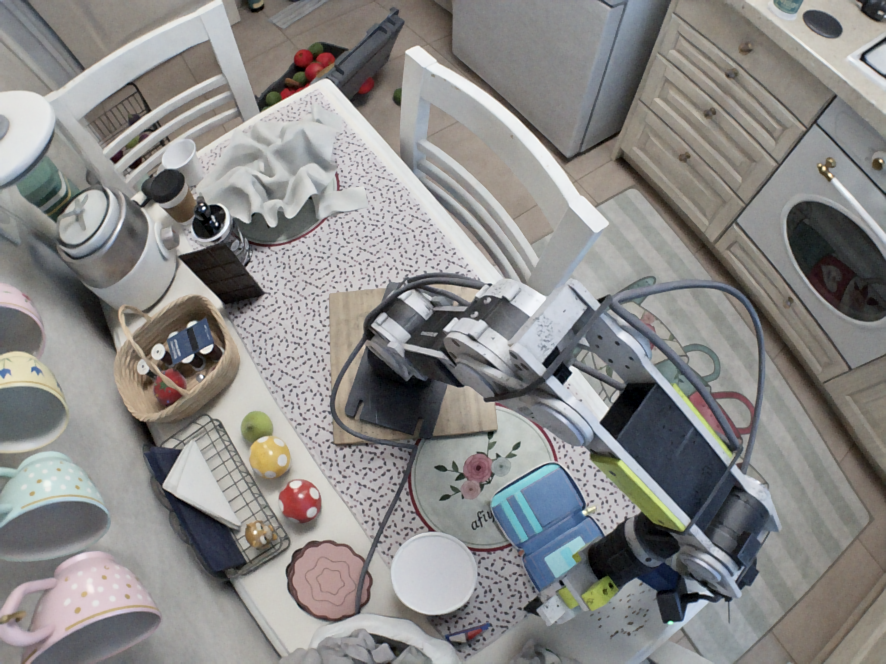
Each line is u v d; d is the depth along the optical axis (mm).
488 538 683
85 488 309
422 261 823
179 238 785
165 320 726
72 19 1599
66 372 584
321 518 689
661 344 327
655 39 1384
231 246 748
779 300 1434
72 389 577
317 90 954
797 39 872
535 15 1383
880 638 1087
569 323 325
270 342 774
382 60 1748
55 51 1670
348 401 723
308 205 858
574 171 1793
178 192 757
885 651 1048
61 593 259
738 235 1451
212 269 681
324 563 653
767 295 1482
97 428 592
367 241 835
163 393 701
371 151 897
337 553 659
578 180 1780
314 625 635
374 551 675
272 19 2105
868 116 837
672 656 648
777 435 1470
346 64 1495
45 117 456
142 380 741
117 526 498
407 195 865
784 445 1459
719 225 1504
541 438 732
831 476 1418
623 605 649
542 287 818
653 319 1601
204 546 589
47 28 1606
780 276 1387
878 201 938
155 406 729
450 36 2044
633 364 344
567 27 1310
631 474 325
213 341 718
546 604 440
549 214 721
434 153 899
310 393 749
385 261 823
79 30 1642
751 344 1576
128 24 1748
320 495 662
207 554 582
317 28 2074
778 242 1312
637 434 331
